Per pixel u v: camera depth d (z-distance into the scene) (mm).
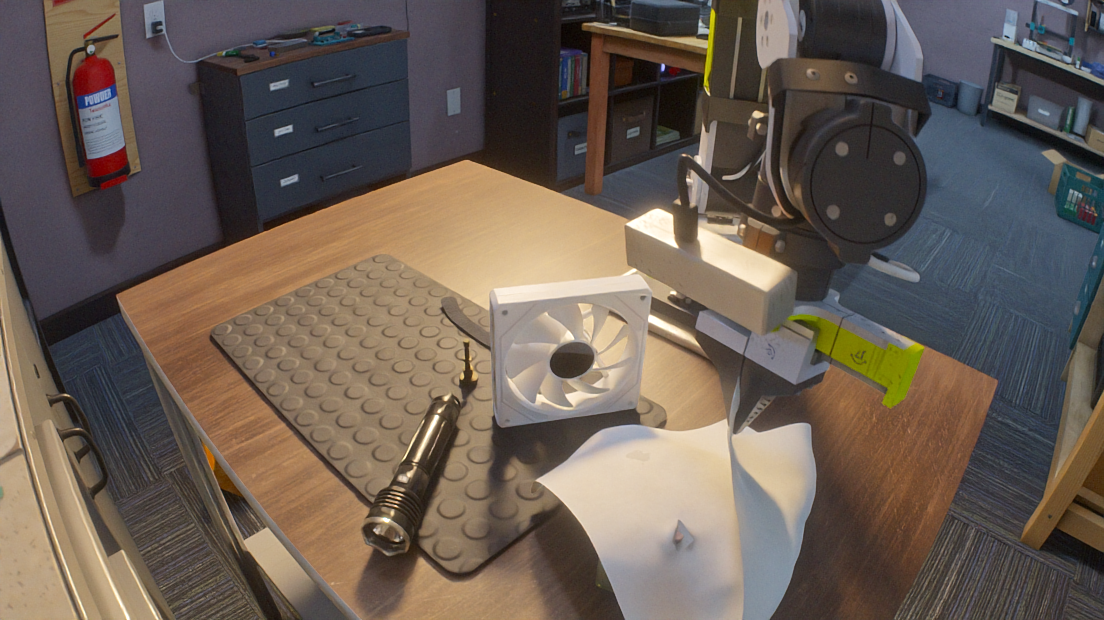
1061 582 1134
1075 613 1050
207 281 745
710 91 566
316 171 1961
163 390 773
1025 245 2709
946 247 2607
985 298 2245
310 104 1846
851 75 269
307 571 447
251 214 1903
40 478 261
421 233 860
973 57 5024
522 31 2534
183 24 1759
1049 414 1656
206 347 633
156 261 2030
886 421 572
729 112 573
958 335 2020
